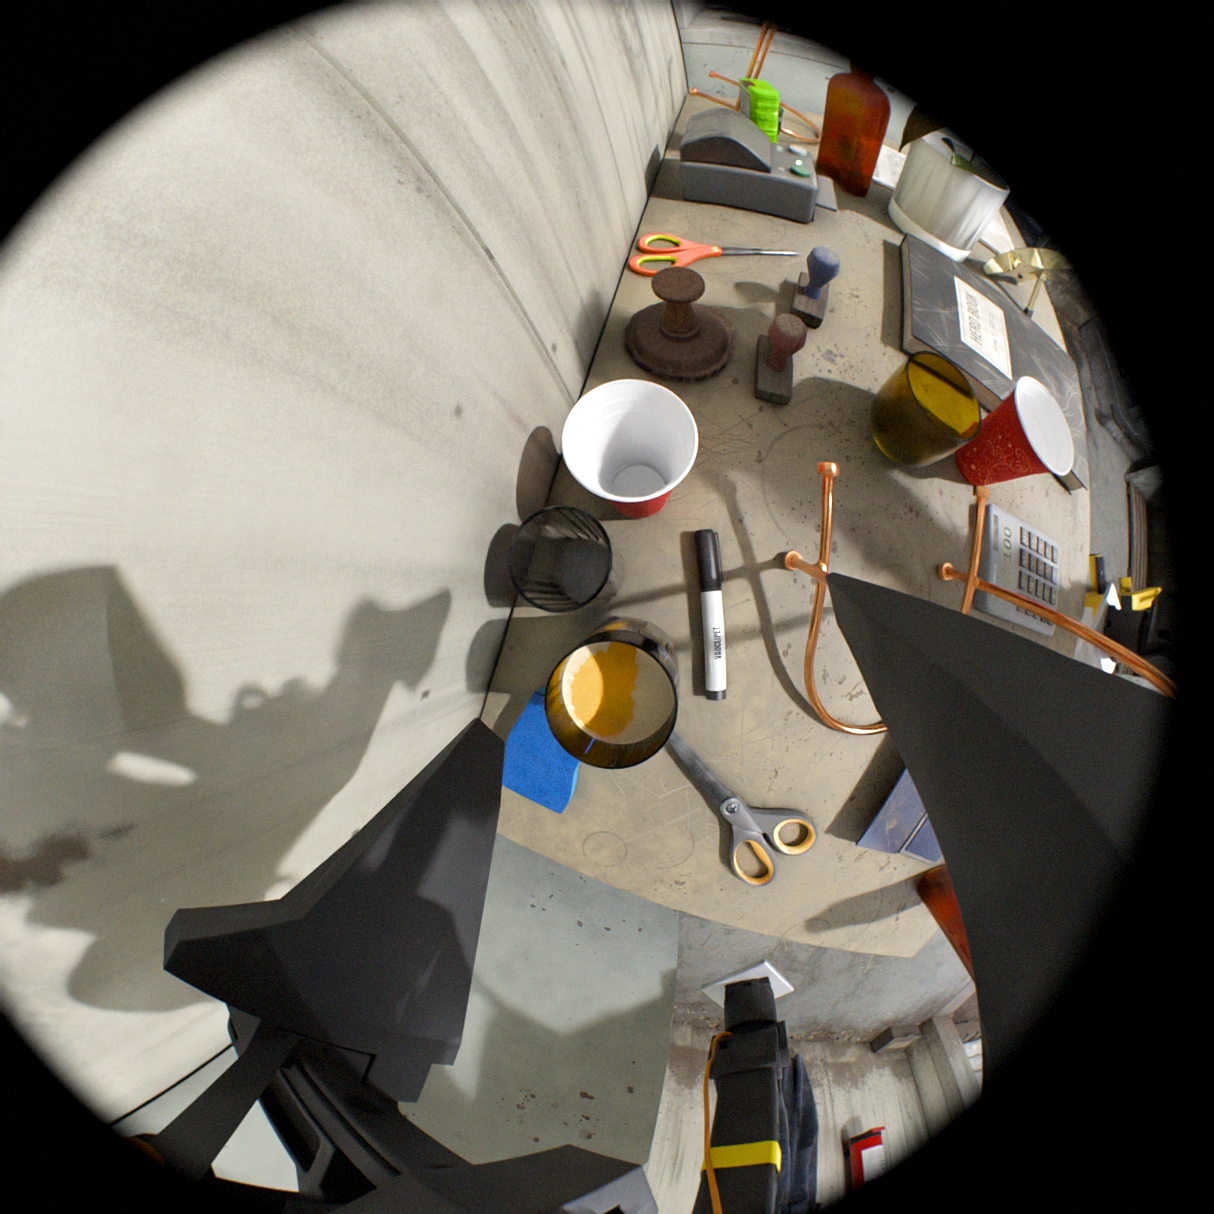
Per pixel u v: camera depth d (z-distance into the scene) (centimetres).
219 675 10.3
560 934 33.3
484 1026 20.3
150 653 7.6
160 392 5.4
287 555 11.7
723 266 23.2
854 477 22.0
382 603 17.8
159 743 8.3
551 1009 23.4
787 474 24.3
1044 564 12.2
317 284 7.7
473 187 9.5
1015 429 8.6
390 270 9.6
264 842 13.8
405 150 6.0
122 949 5.4
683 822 29.0
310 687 14.8
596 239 20.6
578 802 32.4
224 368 6.7
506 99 6.2
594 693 20.6
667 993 26.1
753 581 26.2
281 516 10.9
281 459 10.0
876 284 16.8
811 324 20.7
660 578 28.9
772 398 23.1
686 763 27.5
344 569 14.7
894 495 20.6
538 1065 17.1
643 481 28.7
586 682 20.8
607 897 40.7
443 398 15.9
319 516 12.5
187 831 9.5
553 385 25.4
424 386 14.4
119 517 5.7
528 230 14.1
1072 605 10.7
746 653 26.7
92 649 5.7
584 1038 20.4
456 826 6.8
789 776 25.5
